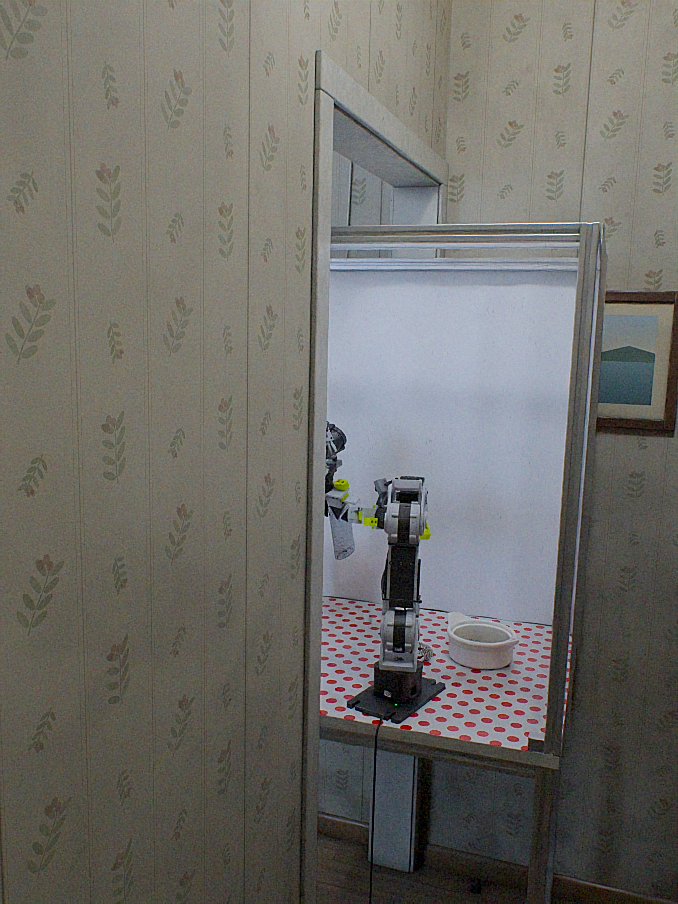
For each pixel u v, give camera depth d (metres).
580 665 2.337
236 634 1.248
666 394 2.140
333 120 1.542
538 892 1.584
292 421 1.389
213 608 1.170
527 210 2.207
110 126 0.863
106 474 0.904
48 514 0.819
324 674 1.854
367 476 2.305
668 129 2.065
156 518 1.008
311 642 1.524
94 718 0.919
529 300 2.092
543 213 2.195
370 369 2.256
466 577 2.249
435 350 2.191
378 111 1.649
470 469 2.203
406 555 1.716
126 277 0.911
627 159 2.106
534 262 2.049
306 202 1.372
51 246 0.792
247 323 1.201
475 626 2.025
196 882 1.187
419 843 2.584
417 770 2.490
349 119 1.533
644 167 2.096
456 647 1.920
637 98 2.078
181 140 0.995
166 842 1.095
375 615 2.243
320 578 1.543
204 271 1.071
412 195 2.237
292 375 1.373
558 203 2.178
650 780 2.317
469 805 2.516
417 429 2.233
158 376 0.988
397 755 2.498
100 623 0.916
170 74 0.961
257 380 1.248
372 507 2.312
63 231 0.806
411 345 2.203
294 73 1.286
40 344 0.788
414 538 1.678
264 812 1.408
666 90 2.054
